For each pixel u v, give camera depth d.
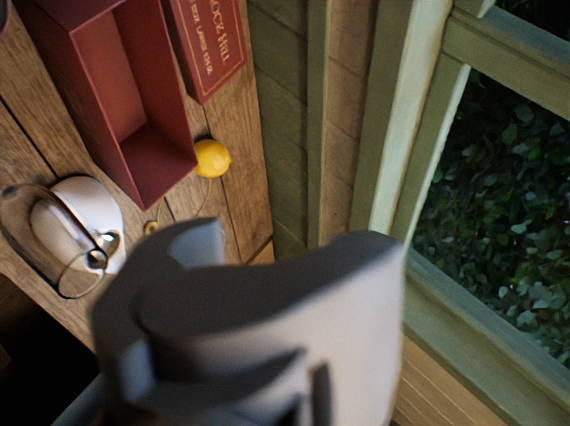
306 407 0.146
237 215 1.121
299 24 0.719
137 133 0.720
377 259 0.178
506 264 2.226
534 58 0.580
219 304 0.148
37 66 0.562
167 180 0.678
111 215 0.672
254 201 1.151
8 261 0.676
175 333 0.135
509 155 2.061
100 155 0.638
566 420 0.986
